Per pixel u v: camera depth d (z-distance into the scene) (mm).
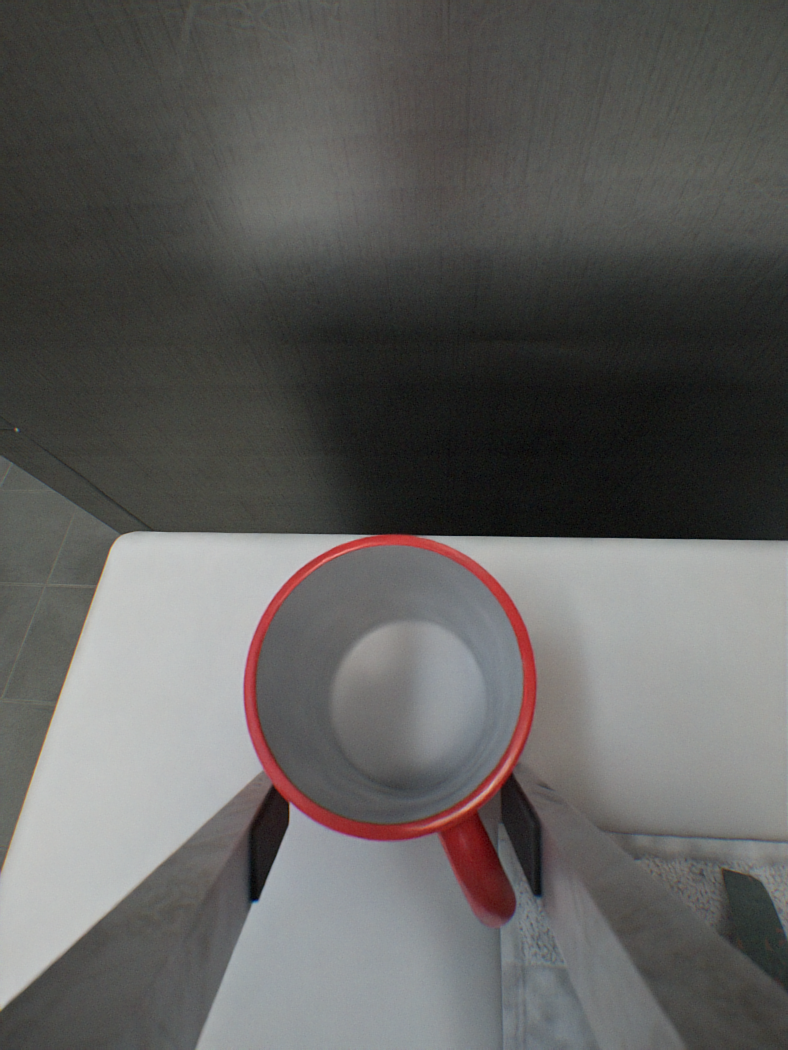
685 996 57
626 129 182
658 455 386
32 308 280
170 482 476
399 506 498
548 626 214
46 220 229
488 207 214
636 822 177
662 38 157
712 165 192
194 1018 72
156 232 233
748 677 196
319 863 180
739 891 157
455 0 152
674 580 218
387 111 182
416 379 320
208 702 211
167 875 83
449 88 174
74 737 209
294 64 170
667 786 181
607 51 161
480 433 373
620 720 194
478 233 225
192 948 72
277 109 183
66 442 416
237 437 396
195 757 201
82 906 180
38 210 224
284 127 189
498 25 157
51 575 1228
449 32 159
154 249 241
